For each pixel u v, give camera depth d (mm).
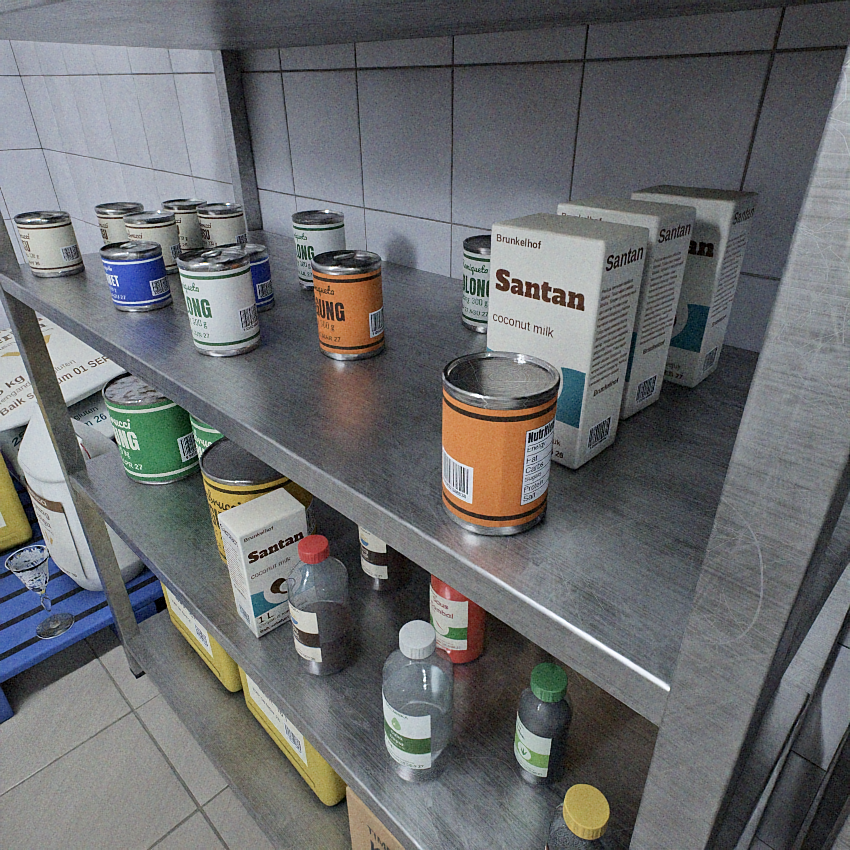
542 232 412
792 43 565
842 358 195
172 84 1329
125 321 772
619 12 568
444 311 802
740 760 293
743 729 273
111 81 1520
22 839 1136
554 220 444
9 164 1978
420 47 848
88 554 1422
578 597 350
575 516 416
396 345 696
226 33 763
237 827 1146
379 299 648
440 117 865
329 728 699
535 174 791
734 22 590
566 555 381
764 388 215
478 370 391
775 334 206
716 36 603
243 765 1122
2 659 1331
